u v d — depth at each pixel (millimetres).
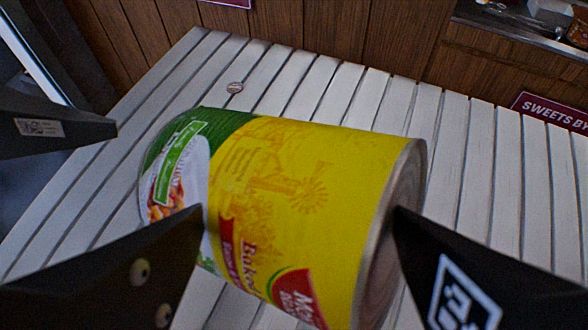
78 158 577
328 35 865
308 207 87
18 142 111
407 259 90
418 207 140
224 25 970
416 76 860
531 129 622
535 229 497
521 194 549
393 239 110
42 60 1108
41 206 518
